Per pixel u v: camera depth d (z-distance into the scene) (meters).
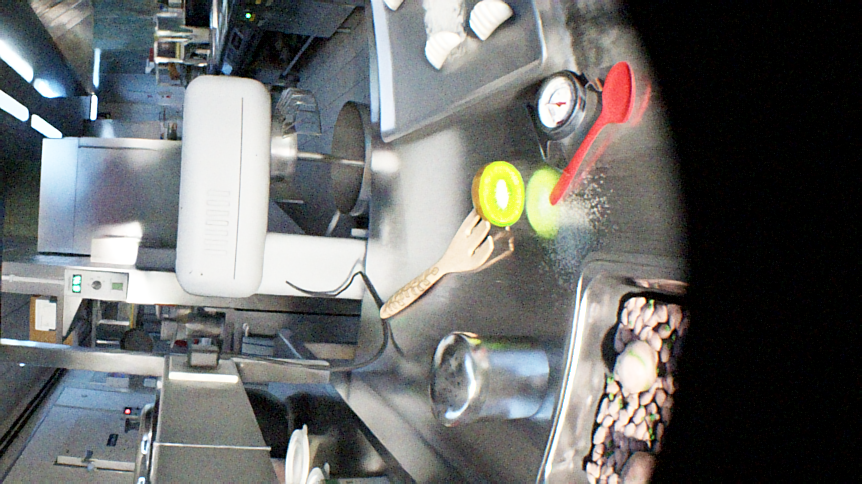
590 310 0.201
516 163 0.355
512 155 0.361
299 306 2.267
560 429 0.209
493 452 0.354
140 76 8.073
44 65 4.010
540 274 0.319
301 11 2.782
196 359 0.661
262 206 0.961
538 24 0.267
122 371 0.774
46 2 4.260
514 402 0.297
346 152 1.135
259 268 0.974
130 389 6.661
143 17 5.418
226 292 0.988
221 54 4.352
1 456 4.398
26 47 3.524
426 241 0.556
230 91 0.940
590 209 0.250
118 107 10.260
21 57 3.782
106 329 13.570
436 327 0.514
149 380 6.751
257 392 1.118
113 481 4.192
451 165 0.488
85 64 5.092
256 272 0.971
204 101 0.948
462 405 0.305
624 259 0.166
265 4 2.769
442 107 0.498
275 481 0.374
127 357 0.771
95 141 2.897
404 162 0.624
